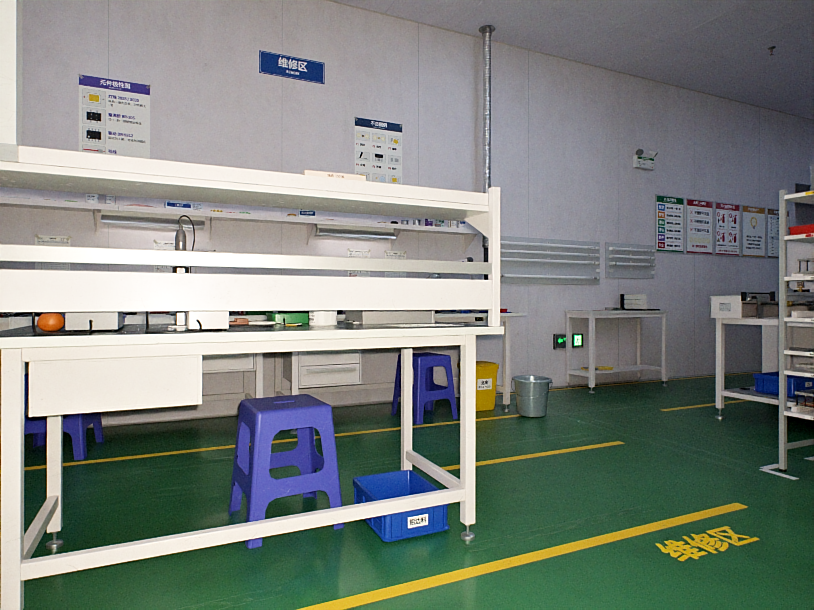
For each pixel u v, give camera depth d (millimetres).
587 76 5164
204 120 3700
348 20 4141
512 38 4650
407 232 4355
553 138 4989
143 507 2094
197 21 3680
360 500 2018
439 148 4479
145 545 1399
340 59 4114
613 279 5308
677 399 4427
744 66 5195
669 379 5560
